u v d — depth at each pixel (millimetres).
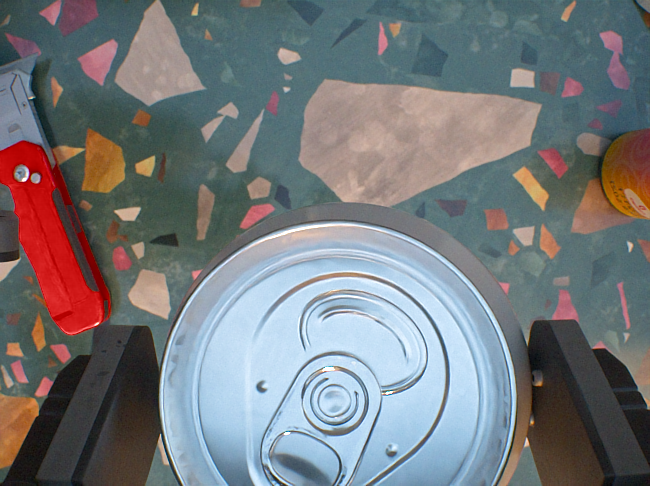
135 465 101
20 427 406
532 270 391
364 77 385
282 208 391
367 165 388
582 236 389
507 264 391
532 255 390
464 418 97
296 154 389
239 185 391
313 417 100
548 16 379
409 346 100
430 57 383
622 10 378
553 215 388
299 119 387
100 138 390
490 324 95
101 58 387
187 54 385
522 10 379
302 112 387
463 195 389
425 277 103
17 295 399
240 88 386
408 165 388
